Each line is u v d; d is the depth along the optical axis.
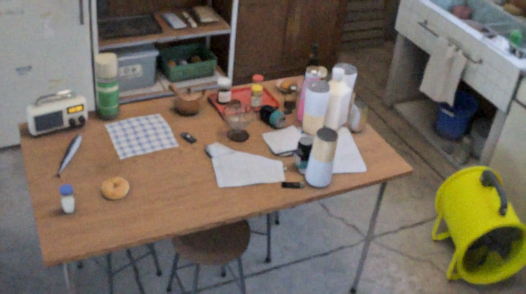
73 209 1.709
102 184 1.827
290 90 2.265
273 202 1.842
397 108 3.708
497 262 2.539
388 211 2.932
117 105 2.114
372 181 1.983
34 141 1.972
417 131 3.558
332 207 2.919
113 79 2.037
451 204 2.579
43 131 1.985
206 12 3.488
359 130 2.203
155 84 3.533
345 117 2.225
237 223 2.123
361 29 4.523
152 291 2.368
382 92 3.934
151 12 3.534
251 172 1.928
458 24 2.988
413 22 3.312
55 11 2.704
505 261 2.498
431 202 3.021
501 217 2.359
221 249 2.008
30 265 2.395
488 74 2.845
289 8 3.622
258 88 2.233
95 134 2.042
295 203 1.864
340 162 2.039
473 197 2.494
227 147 2.057
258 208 1.812
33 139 1.980
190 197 1.822
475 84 2.944
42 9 2.667
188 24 3.433
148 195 1.809
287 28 3.702
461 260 2.397
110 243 1.624
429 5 3.170
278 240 2.692
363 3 4.338
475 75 2.932
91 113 2.147
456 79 2.977
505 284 2.571
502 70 2.751
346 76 2.194
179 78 3.577
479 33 3.158
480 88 2.916
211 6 3.829
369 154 2.106
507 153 2.839
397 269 2.605
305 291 2.454
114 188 1.818
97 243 1.617
